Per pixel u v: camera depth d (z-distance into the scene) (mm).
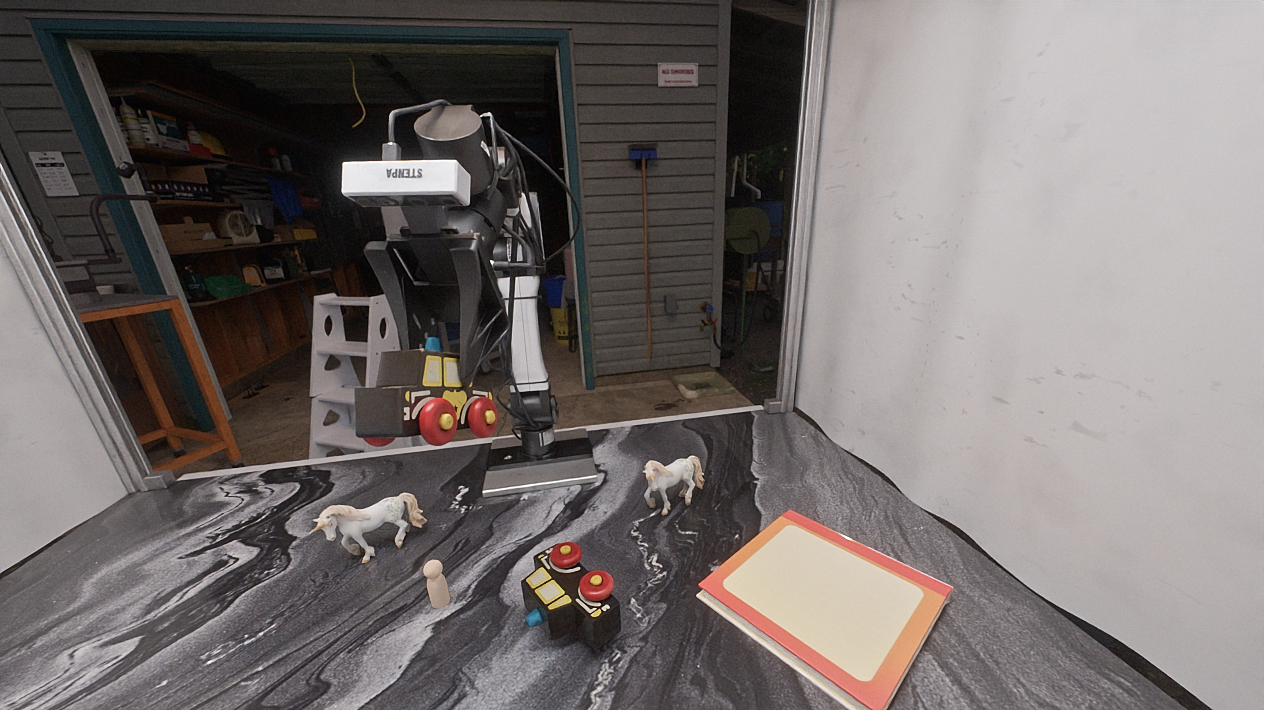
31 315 718
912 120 648
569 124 2697
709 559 615
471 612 549
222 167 3142
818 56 806
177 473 2414
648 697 443
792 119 5342
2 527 657
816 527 638
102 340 2298
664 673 466
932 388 656
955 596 540
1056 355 500
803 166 860
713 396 3092
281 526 724
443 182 331
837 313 866
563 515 719
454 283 406
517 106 6210
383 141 6032
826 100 834
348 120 5911
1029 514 541
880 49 697
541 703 442
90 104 2332
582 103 2699
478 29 2461
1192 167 379
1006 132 520
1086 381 470
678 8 2631
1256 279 357
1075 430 484
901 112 664
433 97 4369
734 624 515
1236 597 389
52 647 528
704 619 525
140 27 2211
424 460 905
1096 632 1126
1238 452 379
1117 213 435
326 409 2193
